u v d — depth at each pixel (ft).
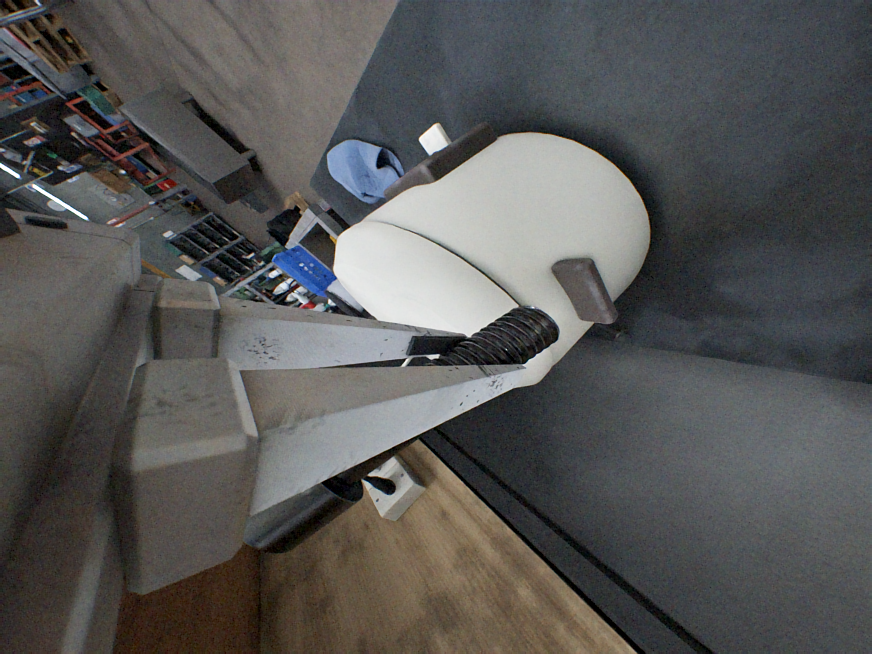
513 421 1.535
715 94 0.592
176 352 0.232
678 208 0.817
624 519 0.984
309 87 4.935
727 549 0.816
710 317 1.068
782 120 0.569
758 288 0.873
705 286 0.973
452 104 0.960
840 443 0.861
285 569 1.559
